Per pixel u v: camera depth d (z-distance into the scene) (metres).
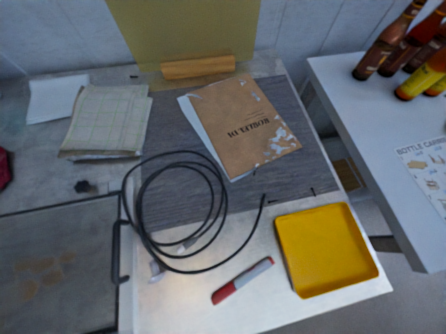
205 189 0.385
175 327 0.292
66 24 0.439
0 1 0.378
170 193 0.379
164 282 0.316
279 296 0.315
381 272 0.336
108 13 0.435
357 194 1.028
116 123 0.418
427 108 0.534
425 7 0.602
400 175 0.441
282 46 0.616
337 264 0.336
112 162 0.403
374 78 0.576
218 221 0.361
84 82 0.483
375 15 0.589
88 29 0.454
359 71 0.545
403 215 0.402
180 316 0.298
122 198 0.350
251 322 0.299
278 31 0.568
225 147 0.423
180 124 0.449
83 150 0.387
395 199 0.416
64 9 0.411
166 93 0.488
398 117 0.515
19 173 0.384
